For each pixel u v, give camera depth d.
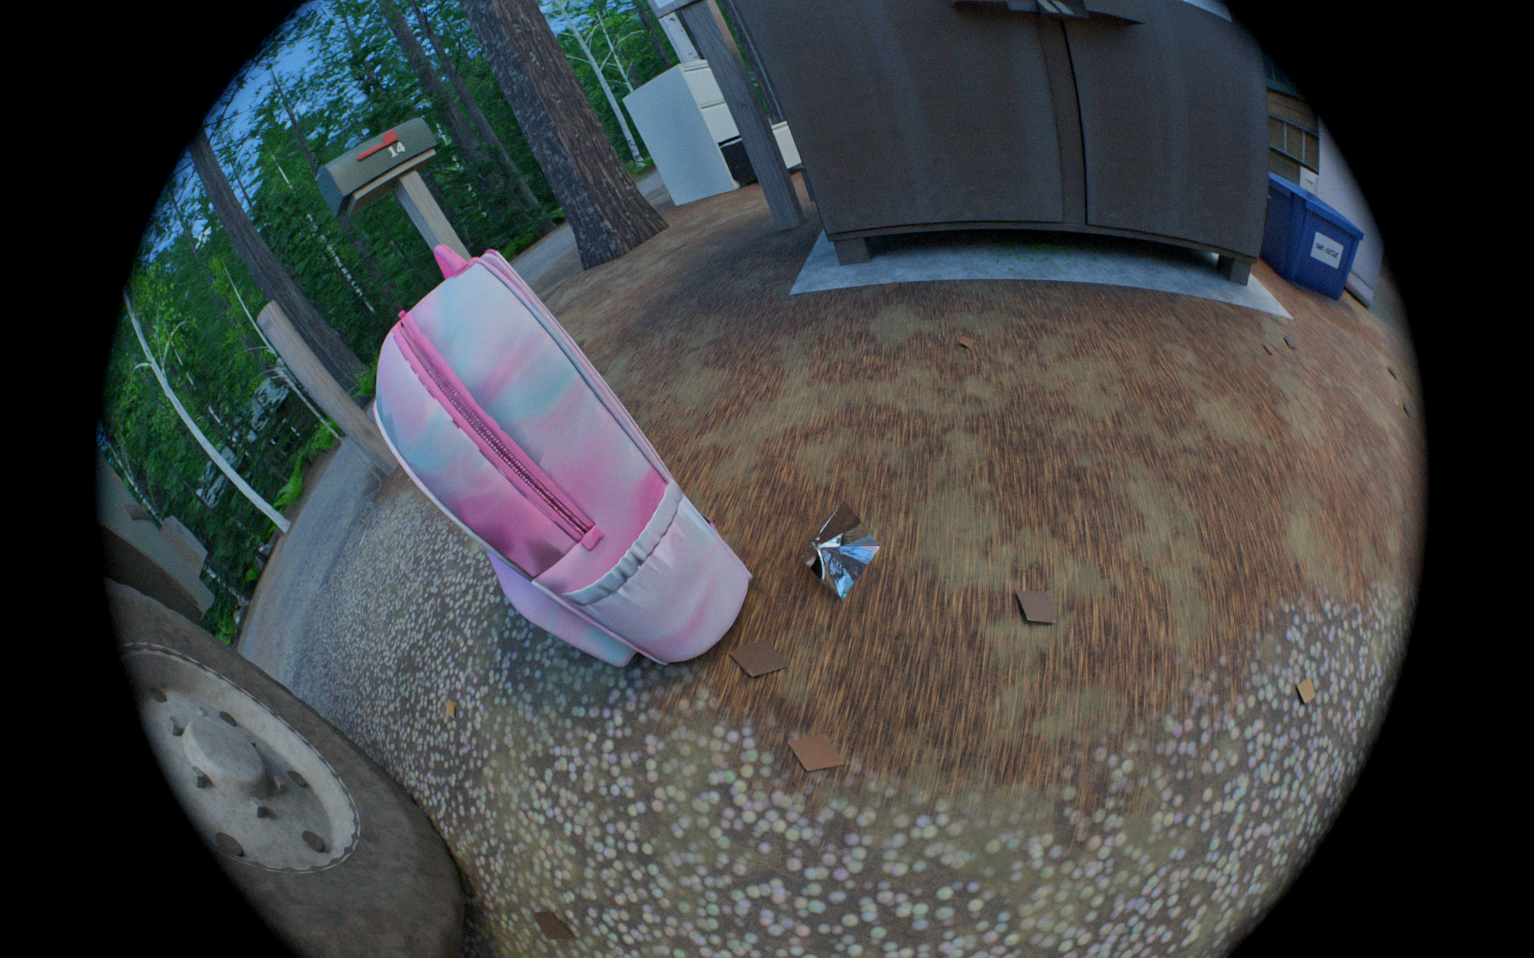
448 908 0.185
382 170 0.730
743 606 0.482
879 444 0.565
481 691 0.518
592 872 0.302
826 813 0.304
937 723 0.327
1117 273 0.621
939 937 0.179
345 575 1.059
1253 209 0.277
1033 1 0.244
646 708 0.433
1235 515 0.278
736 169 2.190
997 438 0.500
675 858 0.304
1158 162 0.384
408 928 0.108
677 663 0.461
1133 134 0.372
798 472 0.584
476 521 0.242
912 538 0.461
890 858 0.255
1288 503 0.227
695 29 0.722
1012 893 0.185
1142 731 0.225
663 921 0.251
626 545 0.326
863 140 0.659
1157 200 0.455
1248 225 0.318
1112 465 0.406
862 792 0.308
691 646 0.394
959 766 0.292
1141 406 0.431
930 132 0.594
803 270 1.014
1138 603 0.302
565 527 0.282
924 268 0.837
